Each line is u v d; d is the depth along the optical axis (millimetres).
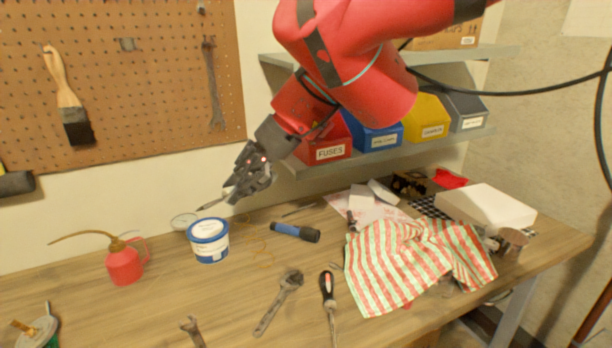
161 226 982
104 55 713
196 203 1000
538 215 1041
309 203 1134
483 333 1613
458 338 1328
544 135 1175
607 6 941
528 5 1130
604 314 1124
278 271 832
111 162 839
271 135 504
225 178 1006
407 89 407
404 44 418
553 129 1143
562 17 1048
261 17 845
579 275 1170
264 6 836
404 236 809
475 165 1467
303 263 857
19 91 676
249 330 676
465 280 725
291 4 331
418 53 817
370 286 752
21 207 793
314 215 1065
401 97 406
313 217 1054
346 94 387
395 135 924
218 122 893
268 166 519
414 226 929
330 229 993
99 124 768
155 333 673
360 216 1053
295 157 890
